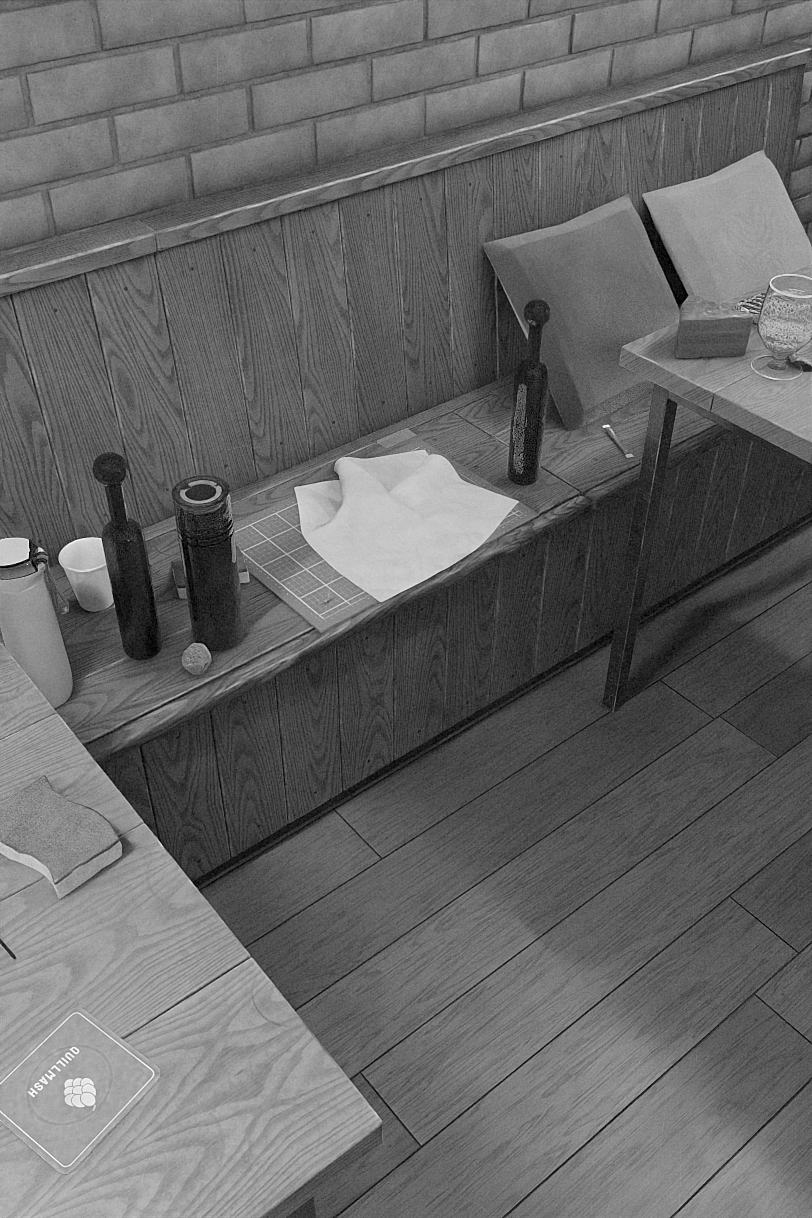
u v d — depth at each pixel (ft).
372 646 5.962
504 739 7.066
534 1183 5.065
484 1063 5.483
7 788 3.528
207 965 3.073
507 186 6.809
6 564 4.624
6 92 4.930
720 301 7.578
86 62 5.085
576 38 6.818
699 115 7.612
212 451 6.274
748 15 7.693
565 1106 5.328
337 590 5.790
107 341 5.617
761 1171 5.113
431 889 6.229
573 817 6.620
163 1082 2.827
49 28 4.909
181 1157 2.690
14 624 4.795
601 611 7.305
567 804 6.683
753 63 7.659
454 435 6.914
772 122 8.095
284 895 6.191
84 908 3.204
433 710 6.643
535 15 6.536
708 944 5.986
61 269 5.276
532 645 6.978
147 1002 2.989
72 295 5.408
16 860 3.308
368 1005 5.706
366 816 6.604
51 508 5.804
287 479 6.549
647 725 7.166
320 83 5.878
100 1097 2.792
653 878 6.296
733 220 7.669
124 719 5.117
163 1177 2.655
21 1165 2.673
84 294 5.443
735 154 7.988
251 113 5.735
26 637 4.841
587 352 6.939
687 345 5.566
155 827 5.597
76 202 5.376
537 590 6.699
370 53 5.995
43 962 3.075
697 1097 5.366
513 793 6.743
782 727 7.164
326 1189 5.038
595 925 6.067
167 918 3.182
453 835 6.506
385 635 5.985
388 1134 5.223
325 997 5.737
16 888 3.253
